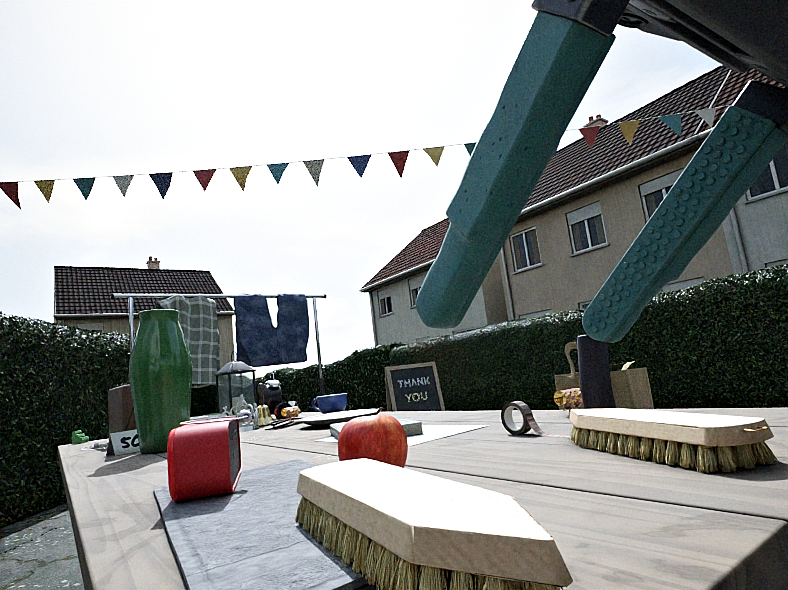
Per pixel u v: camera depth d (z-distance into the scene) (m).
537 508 0.321
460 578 0.177
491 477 0.426
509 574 0.165
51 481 4.295
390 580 0.207
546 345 7.455
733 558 0.216
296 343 3.348
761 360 5.211
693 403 5.777
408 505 0.222
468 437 0.675
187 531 0.347
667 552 0.230
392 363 10.779
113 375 5.407
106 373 5.258
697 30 0.133
